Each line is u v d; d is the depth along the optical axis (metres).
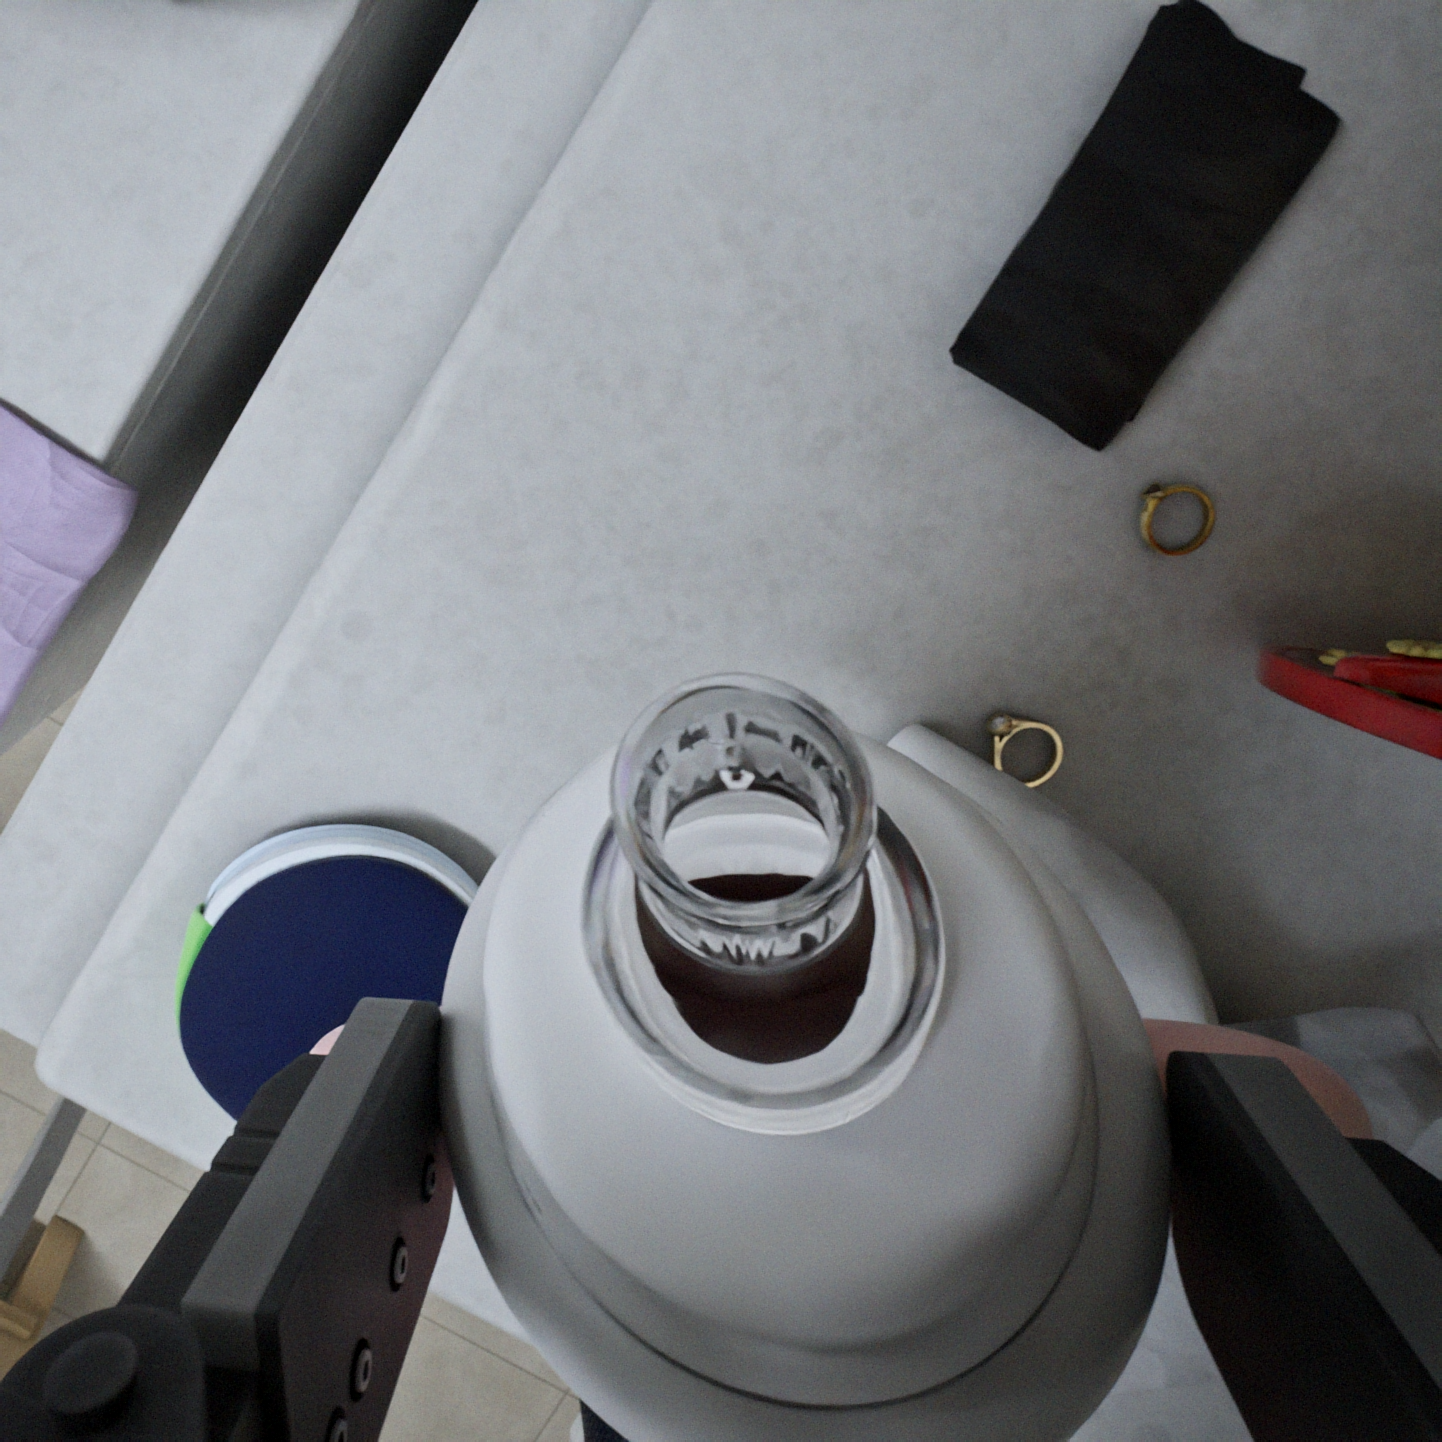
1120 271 0.277
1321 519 0.307
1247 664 0.312
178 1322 0.064
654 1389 0.079
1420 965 0.321
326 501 0.333
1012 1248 0.073
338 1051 0.091
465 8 0.490
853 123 0.297
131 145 0.323
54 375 0.329
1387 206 0.299
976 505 0.307
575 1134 0.071
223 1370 0.066
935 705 0.313
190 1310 0.067
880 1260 0.063
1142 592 0.310
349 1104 0.084
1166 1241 0.080
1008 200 0.299
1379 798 0.316
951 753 0.297
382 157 0.502
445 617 0.310
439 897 0.295
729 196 0.299
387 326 0.328
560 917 0.080
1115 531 0.308
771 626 0.311
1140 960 0.257
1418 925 0.320
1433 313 0.302
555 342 0.303
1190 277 0.280
